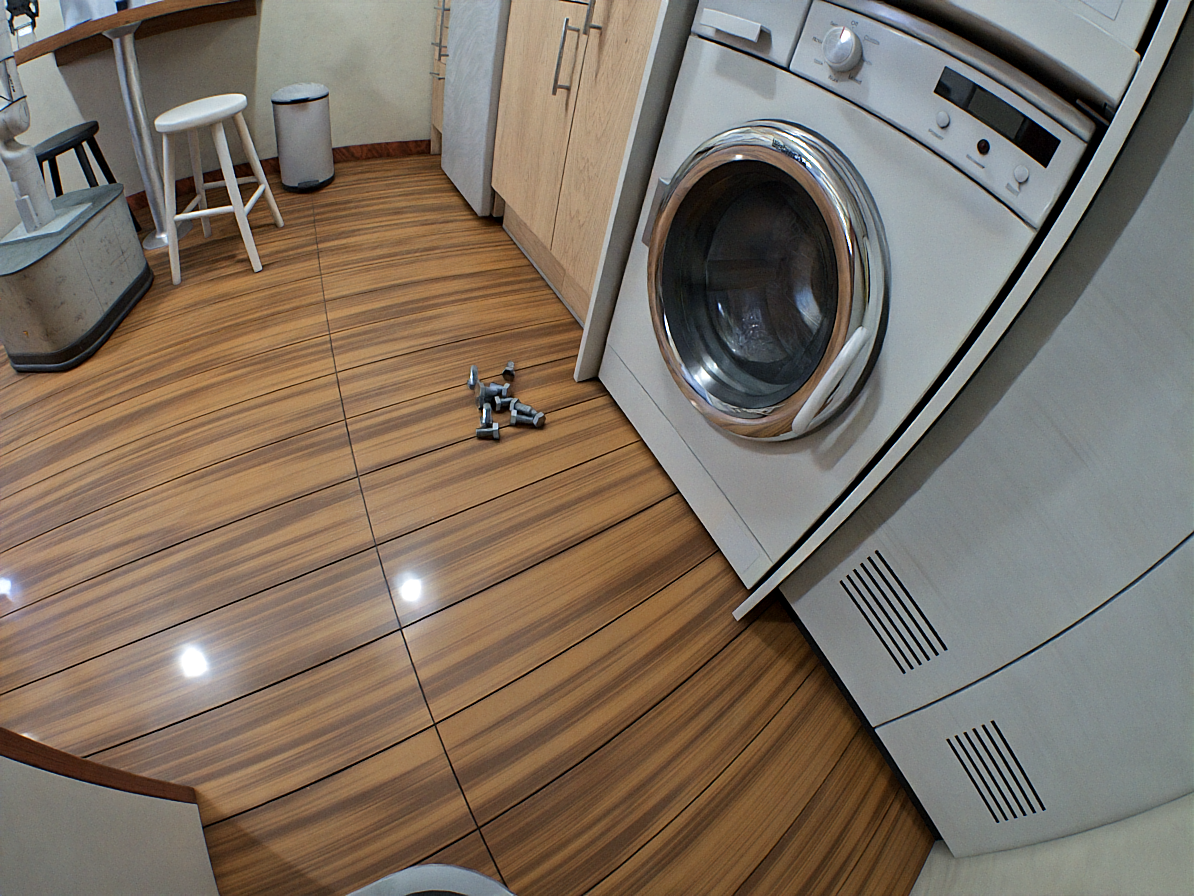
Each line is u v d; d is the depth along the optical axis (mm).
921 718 526
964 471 428
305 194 1408
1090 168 194
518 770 544
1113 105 157
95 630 422
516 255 1400
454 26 1232
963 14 239
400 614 634
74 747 312
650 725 626
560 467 896
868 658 604
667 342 763
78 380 653
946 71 297
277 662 528
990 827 416
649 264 744
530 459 889
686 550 847
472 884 265
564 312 1249
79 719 338
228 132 1252
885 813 585
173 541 564
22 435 513
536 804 521
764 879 501
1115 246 221
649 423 946
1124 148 182
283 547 635
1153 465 225
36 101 571
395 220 1390
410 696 565
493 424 884
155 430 668
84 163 668
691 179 610
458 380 976
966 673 455
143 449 634
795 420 529
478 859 458
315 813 428
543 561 763
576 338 1184
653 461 972
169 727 407
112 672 404
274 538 638
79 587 441
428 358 996
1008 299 299
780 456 664
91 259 640
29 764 137
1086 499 297
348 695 538
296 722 490
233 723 453
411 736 537
